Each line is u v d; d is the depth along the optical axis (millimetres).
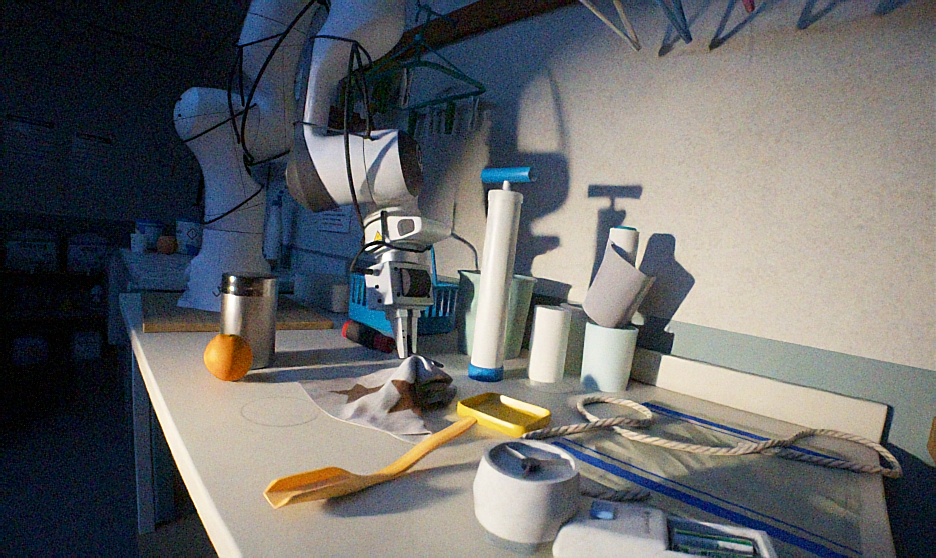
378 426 395
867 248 472
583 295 756
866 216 473
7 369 2219
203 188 2415
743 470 372
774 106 546
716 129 603
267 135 745
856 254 481
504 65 886
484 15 901
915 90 436
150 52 2671
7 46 2206
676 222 647
